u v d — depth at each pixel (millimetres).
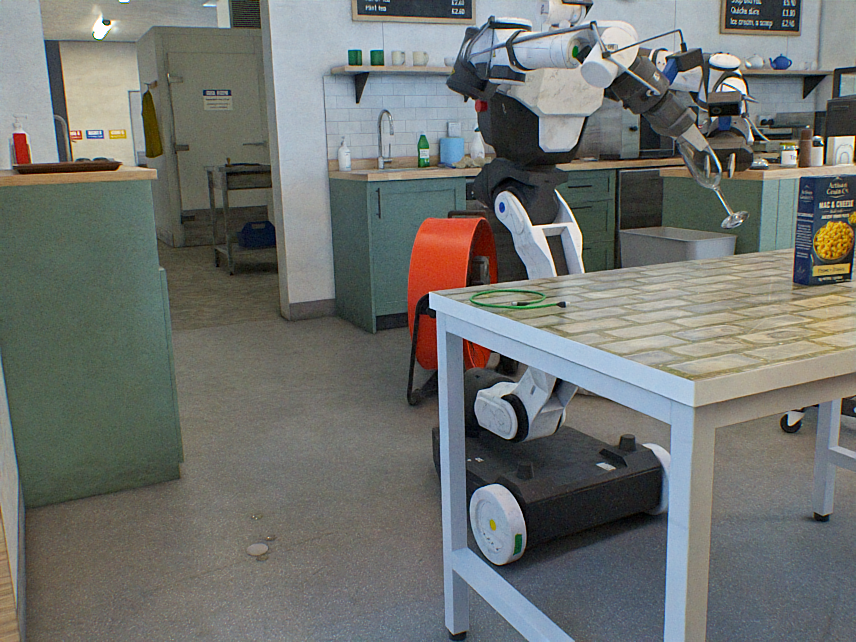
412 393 3399
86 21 12364
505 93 2078
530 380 2284
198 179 8906
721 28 6137
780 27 6386
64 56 14455
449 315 1621
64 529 2393
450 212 3662
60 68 5585
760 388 1071
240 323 5072
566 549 2188
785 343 1184
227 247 6894
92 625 1906
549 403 2317
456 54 5266
